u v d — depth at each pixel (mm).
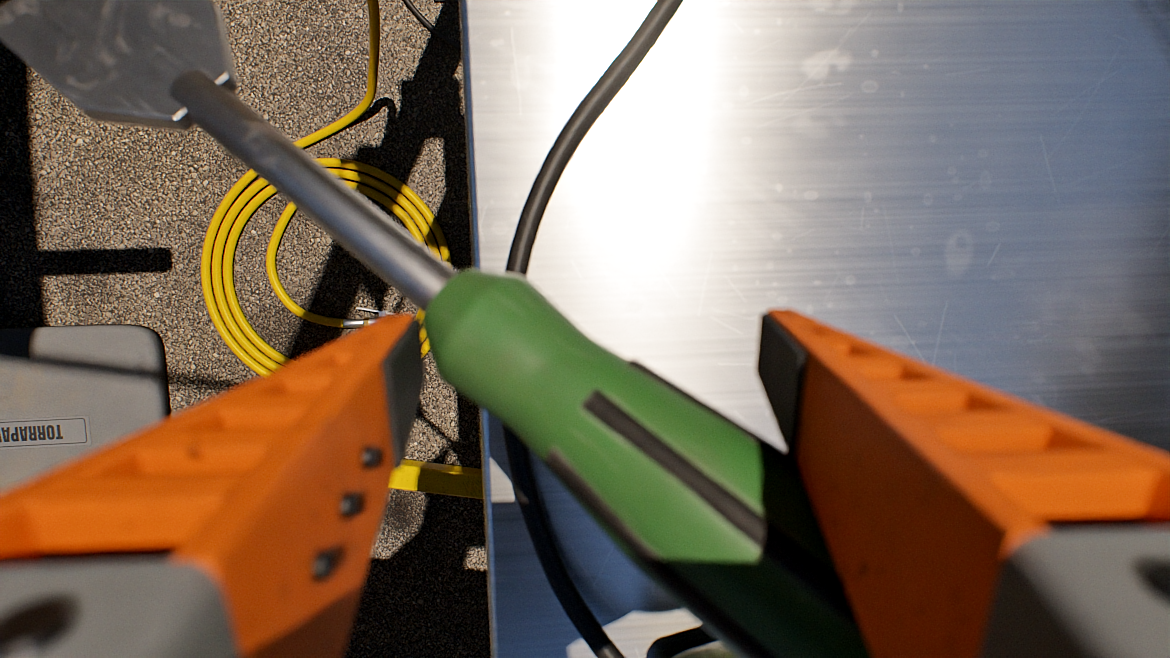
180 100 135
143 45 140
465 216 1101
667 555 100
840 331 106
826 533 93
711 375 252
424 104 1081
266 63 1058
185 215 1067
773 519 97
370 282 1098
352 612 82
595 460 104
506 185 240
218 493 61
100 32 142
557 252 244
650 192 245
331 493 76
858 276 253
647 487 101
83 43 141
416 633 1153
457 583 1151
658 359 250
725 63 243
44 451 1050
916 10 247
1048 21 251
